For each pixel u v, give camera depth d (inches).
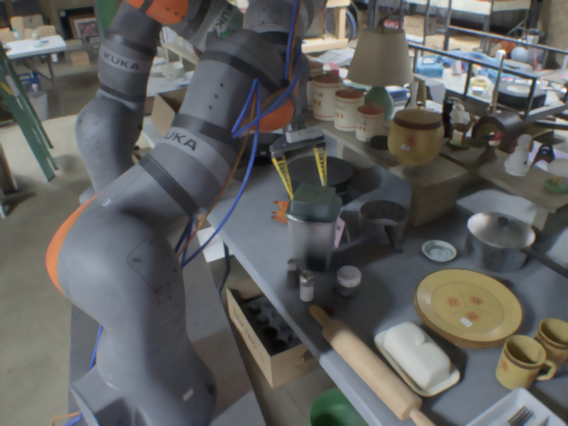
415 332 37.11
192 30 39.61
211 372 36.41
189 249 52.14
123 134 45.36
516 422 31.92
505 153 60.03
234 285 78.32
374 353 36.08
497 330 38.50
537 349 34.15
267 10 33.69
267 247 51.83
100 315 24.48
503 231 46.53
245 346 75.90
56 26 284.23
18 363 72.51
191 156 27.39
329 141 78.05
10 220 111.80
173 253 26.53
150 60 43.00
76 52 271.60
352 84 101.68
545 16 232.16
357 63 72.33
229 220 56.91
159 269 24.88
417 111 52.91
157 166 27.18
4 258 97.89
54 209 116.13
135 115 47.37
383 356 37.97
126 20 40.88
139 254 24.41
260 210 58.84
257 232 54.49
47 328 79.56
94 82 224.44
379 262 49.05
